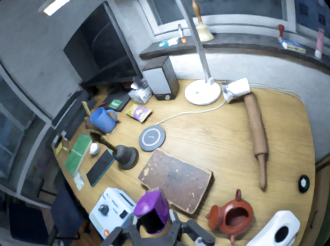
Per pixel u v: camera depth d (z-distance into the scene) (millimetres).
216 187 242
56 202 662
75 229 493
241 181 224
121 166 356
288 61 227
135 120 486
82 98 660
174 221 135
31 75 538
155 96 492
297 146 189
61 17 403
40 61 574
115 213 215
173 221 135
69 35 549
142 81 528
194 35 273
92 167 406
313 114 262
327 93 144
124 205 226
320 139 283
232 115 338
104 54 399
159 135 384
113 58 399
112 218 209
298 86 256
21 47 356
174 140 365
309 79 197
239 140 285
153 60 414
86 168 426
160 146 370
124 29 434
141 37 501
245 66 357
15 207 261
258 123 252
